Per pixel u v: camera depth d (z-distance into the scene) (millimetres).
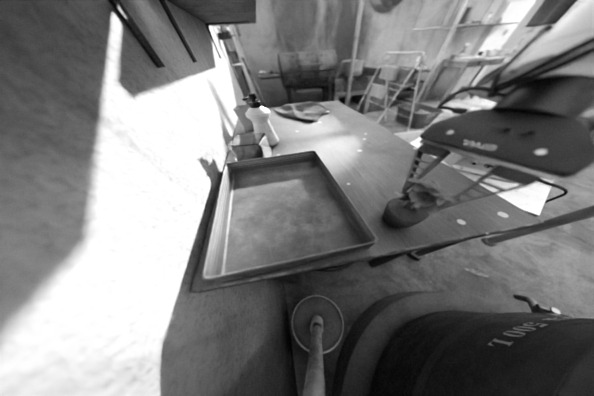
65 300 109
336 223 269
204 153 357
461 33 2486
